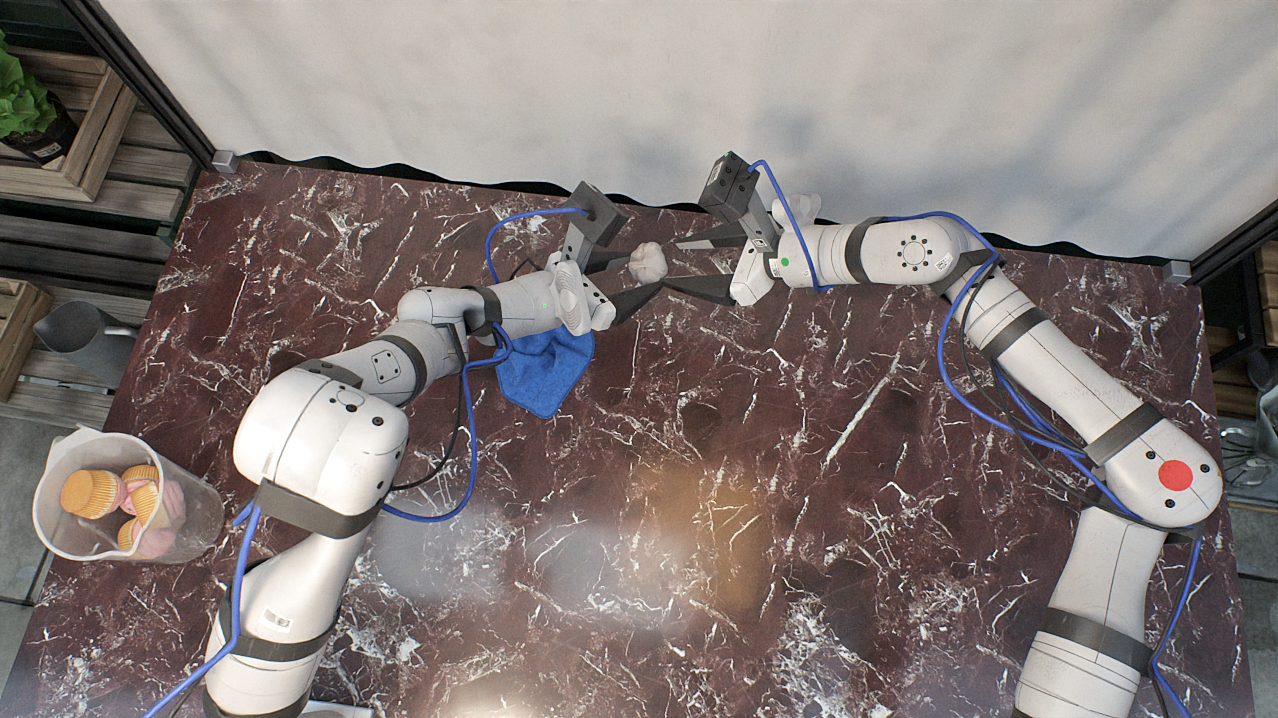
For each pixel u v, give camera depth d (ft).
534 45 3.408
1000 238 5.446
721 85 3.461
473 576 3.678
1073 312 4.159
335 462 1.815
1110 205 3.954
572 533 3.749
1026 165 3.720
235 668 2.085
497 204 4.384
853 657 3.556
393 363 2.353
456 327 2.881
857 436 3.919
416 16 3.320
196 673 1.983
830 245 2.996
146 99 3.892
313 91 3.884
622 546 3.728
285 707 2.216
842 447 3.899
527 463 3.868
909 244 2.741
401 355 2.392
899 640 3.581
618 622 3.607
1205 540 3.741
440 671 3.532
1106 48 2.984
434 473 2.488
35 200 4.729
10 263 6.972
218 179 4.440
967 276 2.849
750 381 4.020
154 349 4.076
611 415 3.955
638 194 4.323
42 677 3.518
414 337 2.514
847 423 3.942
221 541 3.732
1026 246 5.487
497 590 3.656
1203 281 4.150
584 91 3.616
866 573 3.686
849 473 3.853
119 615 3.613
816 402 3.981
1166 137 3.449
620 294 3.475
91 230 7.090
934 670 3.537
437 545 3.728
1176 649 3.568
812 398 3.988
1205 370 4.045
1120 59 3.062
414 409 3.964
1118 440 2.450
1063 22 2.914
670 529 3.756
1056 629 2.466
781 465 3.866
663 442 3.906
